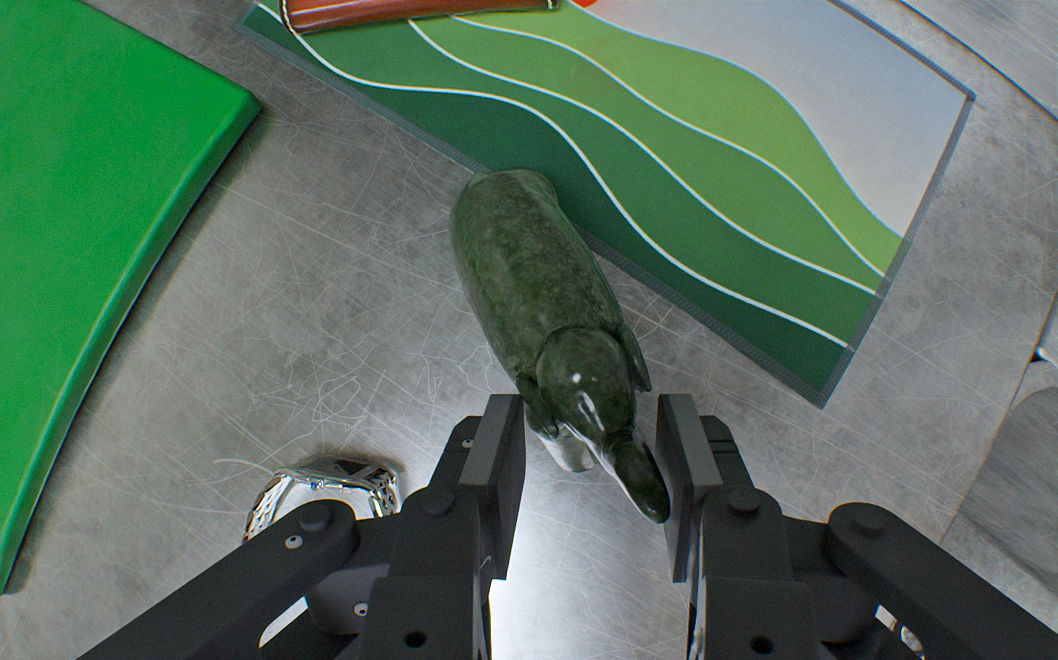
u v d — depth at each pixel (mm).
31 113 209
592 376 112
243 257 200
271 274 198
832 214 184
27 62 216
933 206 184
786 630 51
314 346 193
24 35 220
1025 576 393
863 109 190
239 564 69
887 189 184
